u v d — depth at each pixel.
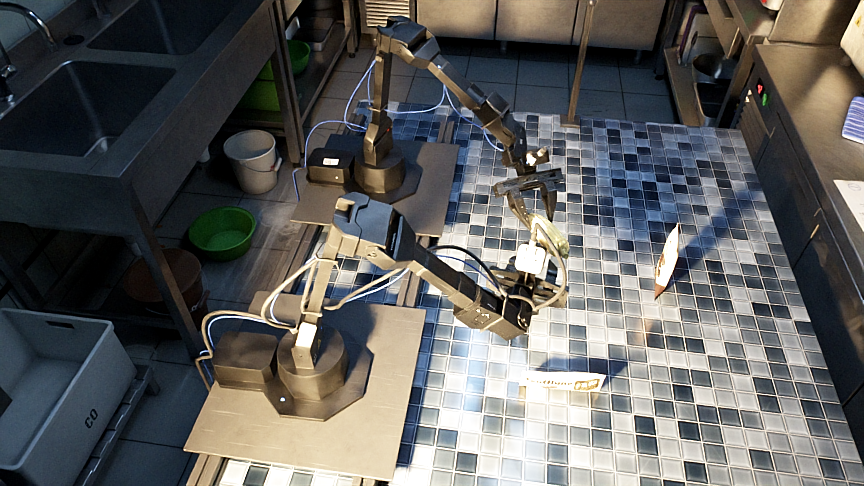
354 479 1.052
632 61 3.719
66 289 2.292
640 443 1.142
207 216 2.578
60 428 1.640
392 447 1.087
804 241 1.653
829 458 1.120
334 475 1.098
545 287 1.106
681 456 1.124
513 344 1.304
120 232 1.734
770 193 1.895
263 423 1.121
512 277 1.120
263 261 2.523
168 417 2.014
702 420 1.176
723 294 1.404
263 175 2.762
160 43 2.509
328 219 1.517
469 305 0.985
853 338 1.384
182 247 2.581
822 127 1.720
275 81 2.640
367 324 1.284
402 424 1.120
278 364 1.131
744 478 1.093
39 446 1.567
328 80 3.566
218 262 2.519
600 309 1.372
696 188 1.677
